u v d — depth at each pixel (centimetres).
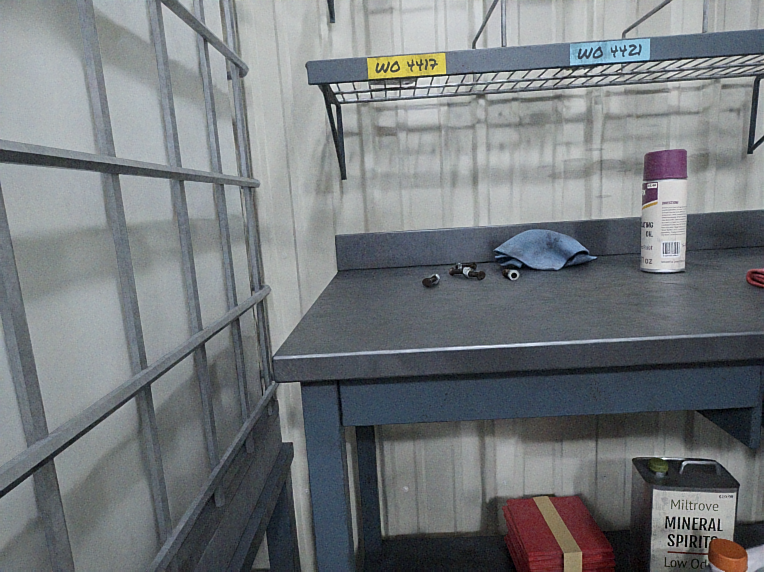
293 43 105.9
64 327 44.8
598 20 102.2
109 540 49.6
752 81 105.2
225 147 91.5
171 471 63.5
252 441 89.9
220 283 84.9
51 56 45.1
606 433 120.3
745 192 109.4
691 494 91.1
